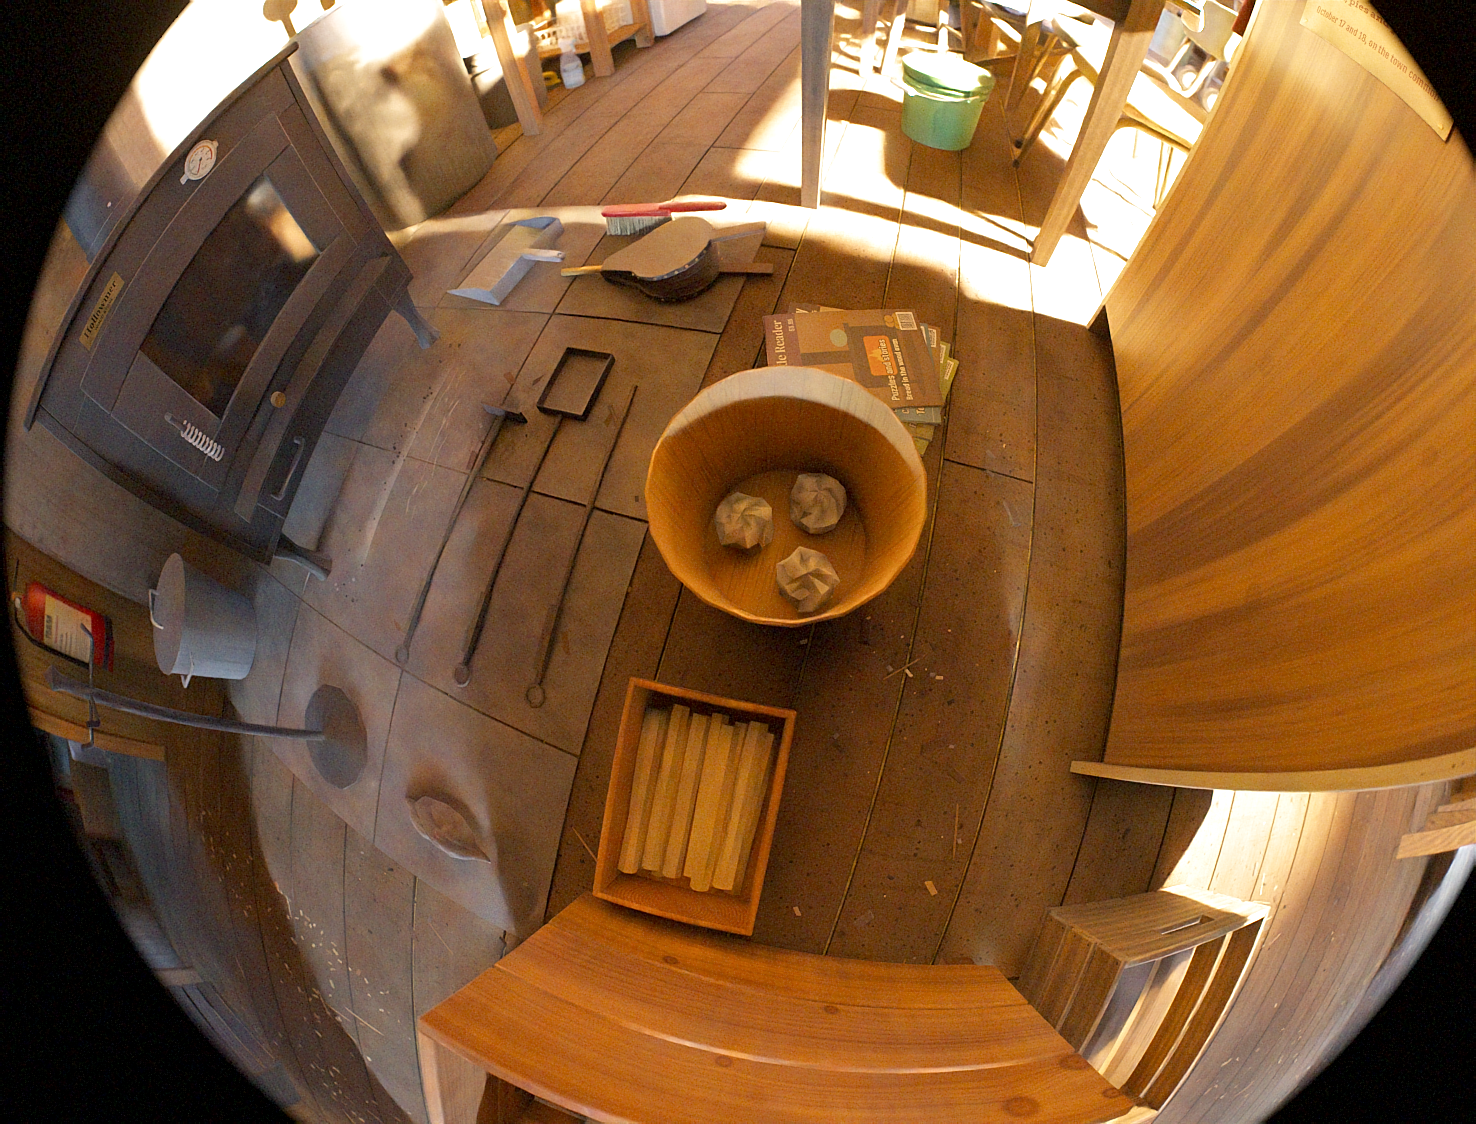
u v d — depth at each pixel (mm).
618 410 827
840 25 1634
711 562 734
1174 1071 201
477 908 532
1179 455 542
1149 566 576
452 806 595
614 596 719
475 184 1142
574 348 852
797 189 1047
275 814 535
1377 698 152
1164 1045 274
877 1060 265
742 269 922
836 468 737
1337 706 196
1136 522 634
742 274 925
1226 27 425
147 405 240
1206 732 366
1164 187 961
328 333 565
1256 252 354
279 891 457
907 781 630
